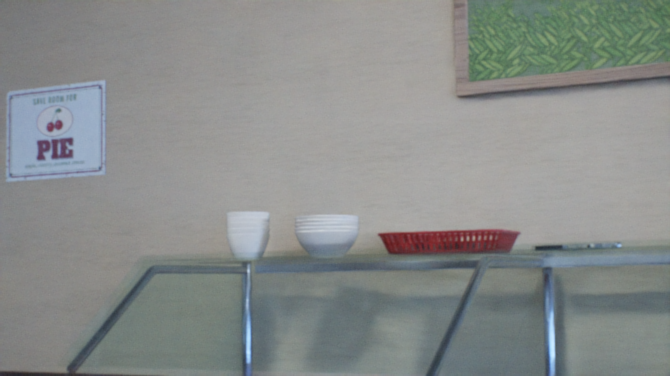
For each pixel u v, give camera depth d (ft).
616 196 8.362
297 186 9.601
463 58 8.896
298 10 9.700
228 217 8.764
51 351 10.713
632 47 8.333
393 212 9.179
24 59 11.086
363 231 9.292
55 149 10.824
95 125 10.620
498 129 8.812
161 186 10.246
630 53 8.337
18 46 11.132
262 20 9.860
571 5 8.563
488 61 8.840
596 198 8.429
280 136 9.707
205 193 10.024
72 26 10.834
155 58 10.362
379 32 9.334
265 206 9.734
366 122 9.339
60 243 10.742
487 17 8.866
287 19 9.745
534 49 8.675
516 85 8.684
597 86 8.476
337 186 9.427
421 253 7.856
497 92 8.766
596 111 8.469
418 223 9.073
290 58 9.708
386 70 9.284
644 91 8.315
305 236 8.383
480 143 8.873
